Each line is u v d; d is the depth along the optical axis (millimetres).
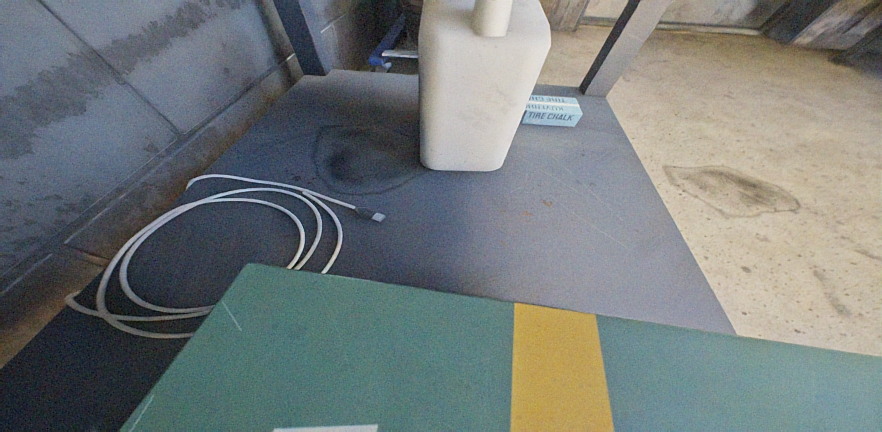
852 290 462
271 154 384
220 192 334
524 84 250
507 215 326
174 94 347
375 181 356
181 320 236
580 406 92
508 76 241
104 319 234
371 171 368
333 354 99
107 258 304
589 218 328
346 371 96
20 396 198
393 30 924
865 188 634
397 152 396
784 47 1263
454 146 321
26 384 203
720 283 462
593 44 1200
